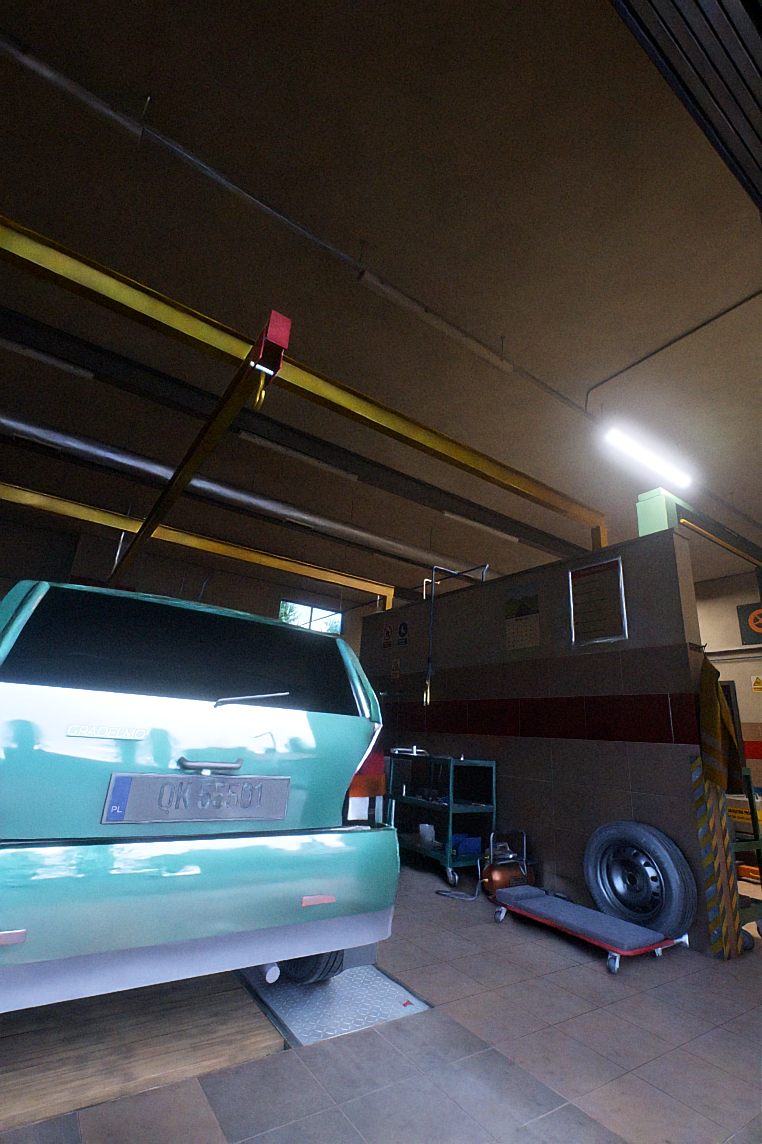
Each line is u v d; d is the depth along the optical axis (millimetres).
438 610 5204
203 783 1514
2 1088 1371
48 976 1265
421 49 2558
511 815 3878
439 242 3538
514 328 4219
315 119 2880
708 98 1948
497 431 5613
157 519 3993
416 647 5365
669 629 3222
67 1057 1516
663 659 3206
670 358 4420
